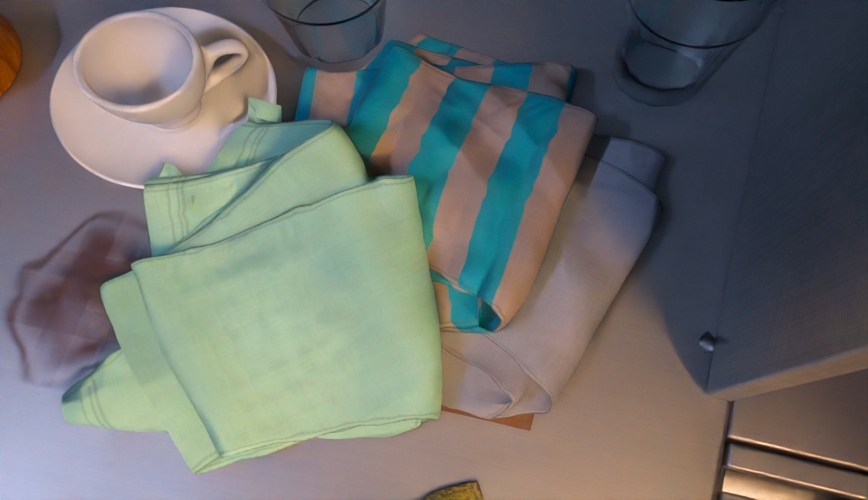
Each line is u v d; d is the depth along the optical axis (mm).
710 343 450
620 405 445
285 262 439
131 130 487
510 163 442
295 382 429
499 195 435
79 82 436
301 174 433
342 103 488
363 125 465
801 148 397
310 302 431
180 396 433
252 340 434
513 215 430
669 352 453
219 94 493
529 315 438
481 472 436
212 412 419
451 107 467
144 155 480
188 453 422
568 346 433
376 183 425
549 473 436
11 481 439
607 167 461
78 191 486
